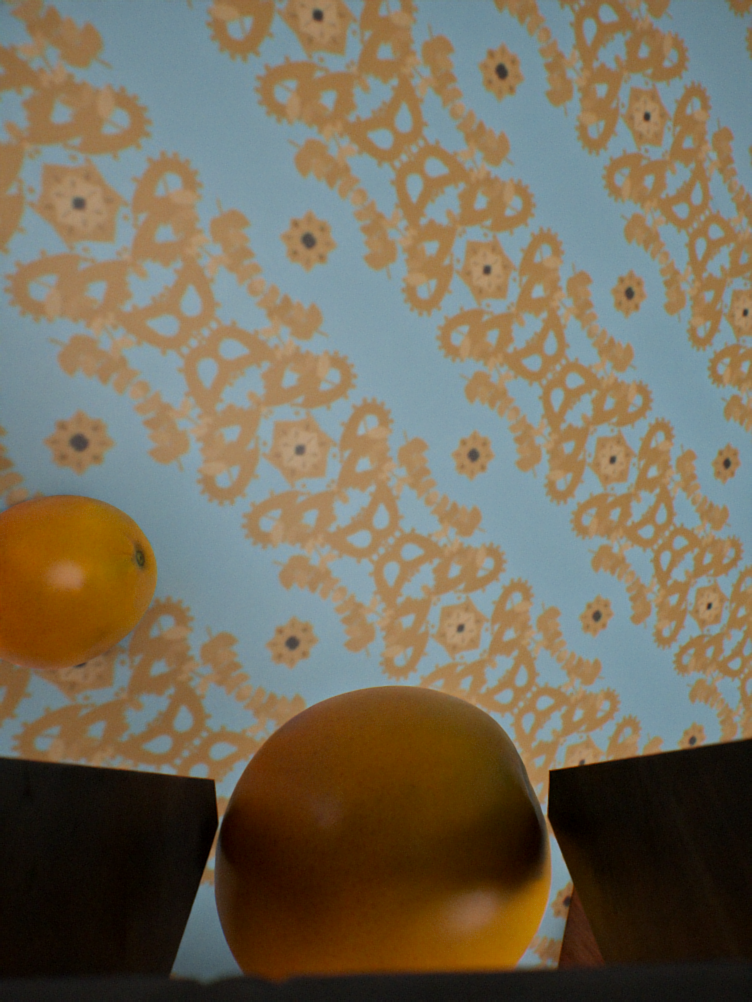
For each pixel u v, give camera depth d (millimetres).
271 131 277
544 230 336
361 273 301
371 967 101
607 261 354
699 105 364
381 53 290
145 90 256
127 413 270
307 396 299
